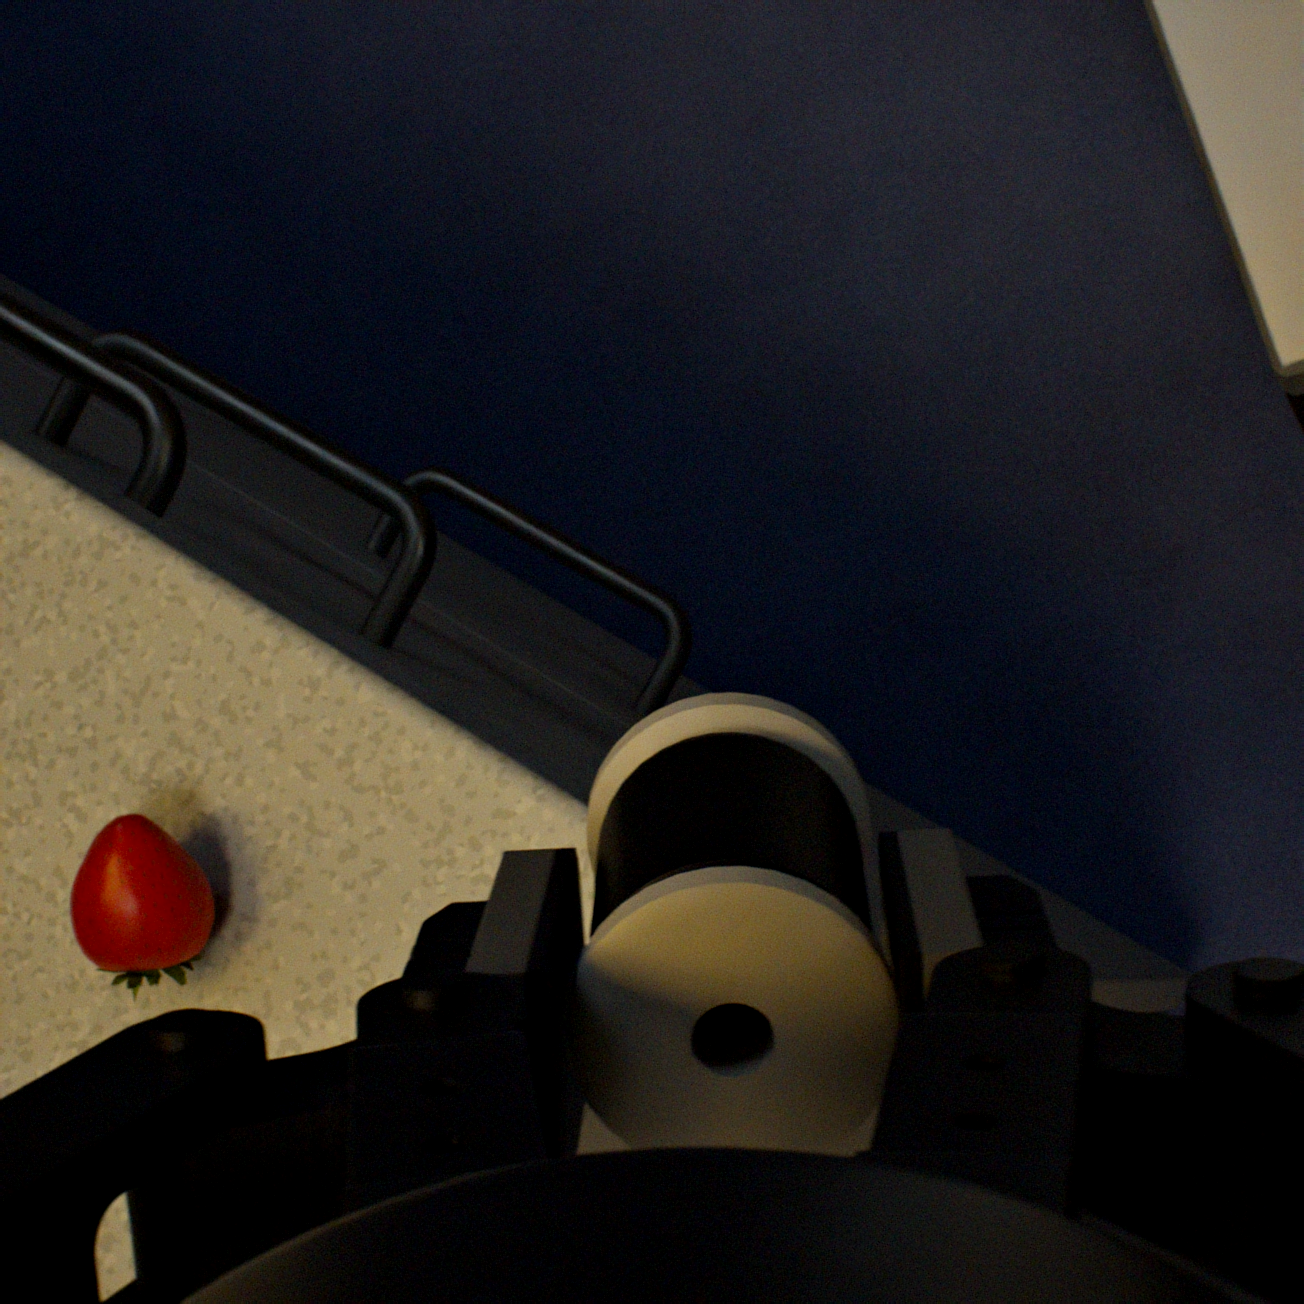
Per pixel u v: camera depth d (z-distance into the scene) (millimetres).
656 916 196
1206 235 1181
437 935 215
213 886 420
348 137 1360
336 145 1362
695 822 211
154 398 548
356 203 1353
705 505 1257
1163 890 1151
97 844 401
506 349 1309
